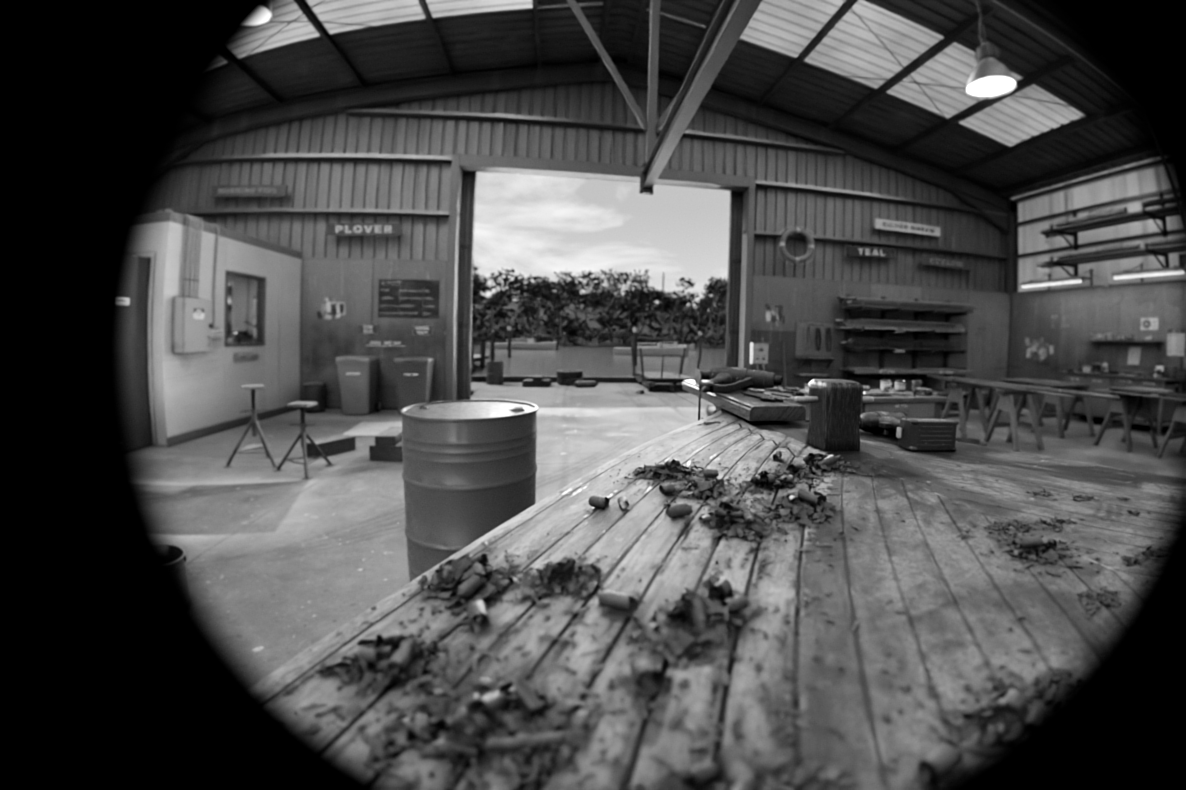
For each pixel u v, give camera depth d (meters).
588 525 0.635
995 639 0.346
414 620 0.410
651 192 3.726
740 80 7.509
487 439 1.902
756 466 0.886
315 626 1.666
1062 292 7.894
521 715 0.281
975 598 0.411
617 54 7.370
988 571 0.460
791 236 8.161
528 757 0.256
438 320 7.052
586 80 7.384
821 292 8.213
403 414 1.923
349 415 6.363
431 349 7.051
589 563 0.524
